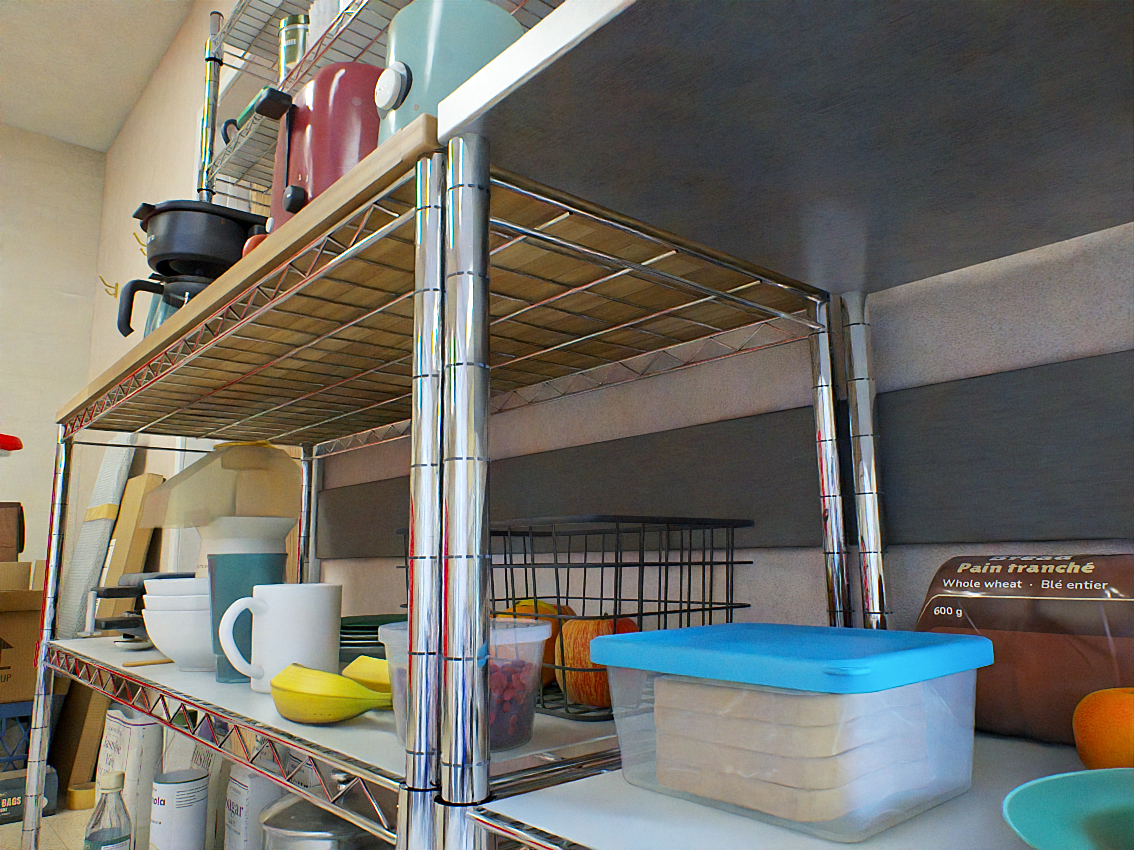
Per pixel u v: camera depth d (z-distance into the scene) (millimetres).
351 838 989
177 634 861
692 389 913
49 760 2482
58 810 2120
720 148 468
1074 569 478
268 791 1197
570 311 783
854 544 730
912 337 722
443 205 470
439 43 562
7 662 2132
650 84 404
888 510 708
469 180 443
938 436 681
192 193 2551
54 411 3560
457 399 423
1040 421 622
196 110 2664
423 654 427
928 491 683
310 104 714
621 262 571
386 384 1083
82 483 3515
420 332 457
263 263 652
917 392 698
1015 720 492
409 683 429
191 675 861
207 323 787
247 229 1196
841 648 395
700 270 678
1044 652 478
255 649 742
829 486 722
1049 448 616
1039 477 619
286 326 821
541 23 391
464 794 390
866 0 345
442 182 472
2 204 3534
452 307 433
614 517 598
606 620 634
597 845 332
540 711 614
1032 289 650
